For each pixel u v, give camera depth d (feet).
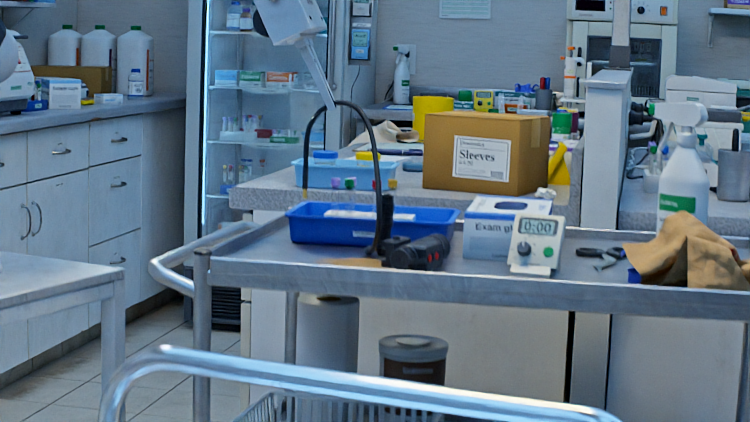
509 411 3.657
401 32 18.652
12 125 13.069
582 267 6.410
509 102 17.923
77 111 14.668
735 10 17.009
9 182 13.369
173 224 18.375
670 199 6.692
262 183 8.274
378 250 6.531
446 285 5.798
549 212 6.736
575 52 16.587
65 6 19.078
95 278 6.761
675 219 5.993
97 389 14.392
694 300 5.603
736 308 5.580
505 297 5.762
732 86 10.950
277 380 3.938
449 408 3.730
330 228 6.790
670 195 6.690
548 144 8.455
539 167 8.339
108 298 6.887
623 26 10.746
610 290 5.666
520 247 6.143
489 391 7.923
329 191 7.979
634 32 16.417
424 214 7.259
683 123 6.666
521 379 7.877
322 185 8.083
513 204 7.094
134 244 16.959
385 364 6.984
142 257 17.267
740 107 11.079
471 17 18.425
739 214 7.580
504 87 18.479
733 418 7.618
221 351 16.368
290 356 7.680
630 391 7.714
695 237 5.776
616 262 6.536
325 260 6.365
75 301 6.634
